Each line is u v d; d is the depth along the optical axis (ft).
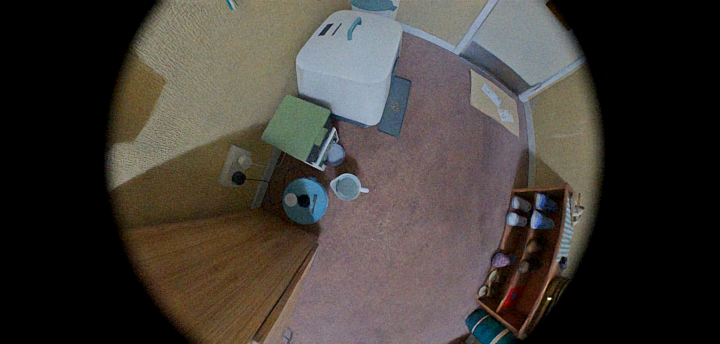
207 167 1.087
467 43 2.713
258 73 1.351
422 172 2.475
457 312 1.810
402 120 2.648
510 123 2.743
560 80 1.470
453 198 2.384
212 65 0.784
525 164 2.563
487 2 1.447
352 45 1.471
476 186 2.434
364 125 2.421
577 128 1.089
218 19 0.598
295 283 0.952
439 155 2.545
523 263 1.324
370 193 2.388
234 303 0.466
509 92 3.038
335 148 2.514
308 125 1.503
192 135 0.836
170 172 0.669
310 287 2.002
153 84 0.370
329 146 2.129
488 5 1.492
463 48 2.927
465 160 2.539
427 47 3.152
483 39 2.333
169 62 0.422
